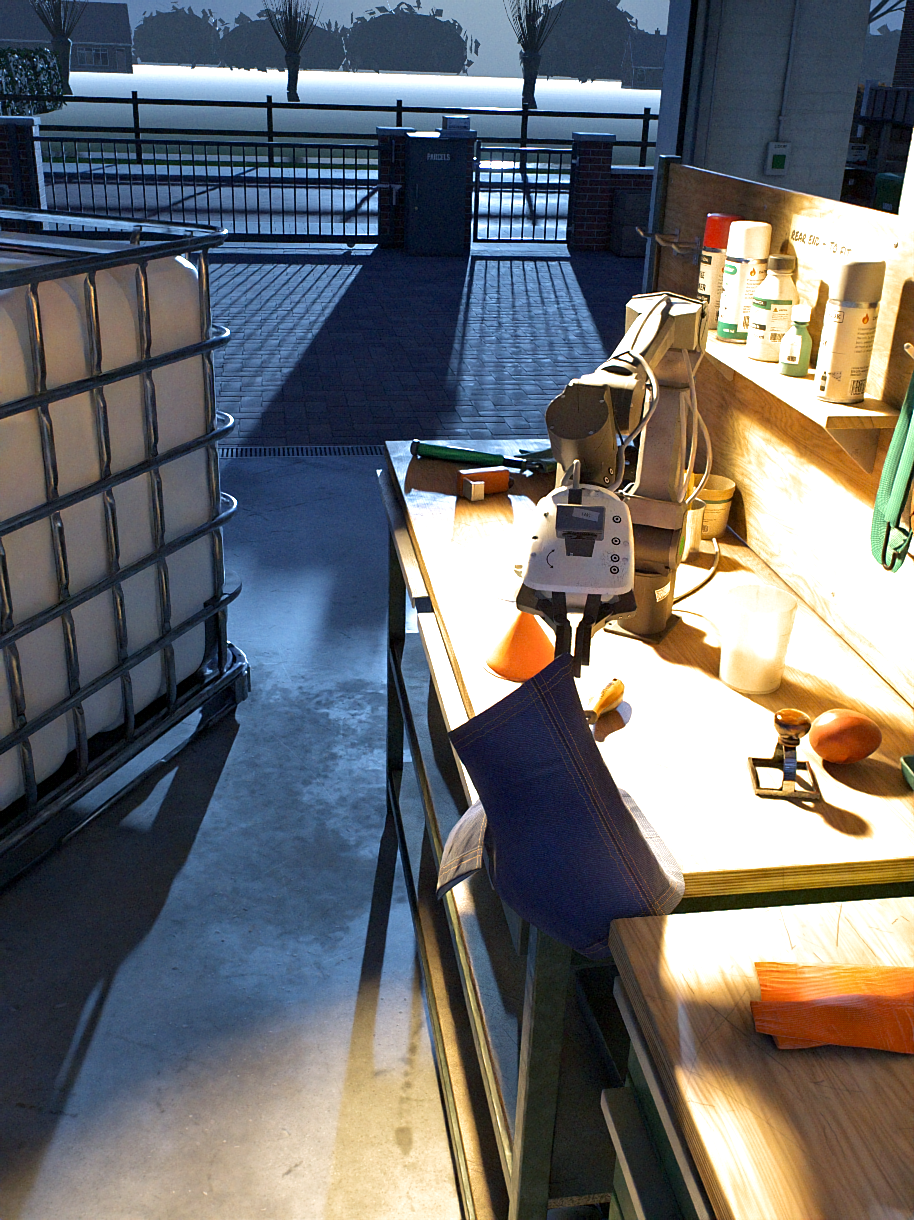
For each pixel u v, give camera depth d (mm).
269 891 2404
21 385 2170
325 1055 2011
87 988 2137
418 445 2238
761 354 1616
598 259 10837
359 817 2652
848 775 1261
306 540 4187
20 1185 1760
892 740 1332
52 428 2235
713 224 1761
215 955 2227
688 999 918
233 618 3580
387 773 2617
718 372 1962
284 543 4154
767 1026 870
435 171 10373
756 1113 819
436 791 1964
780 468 1735
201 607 2874
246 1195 1757
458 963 1637
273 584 3824
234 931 2290
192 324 2621
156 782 2754
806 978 942
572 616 1608
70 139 10176
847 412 1384
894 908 1028
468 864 1091
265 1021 2078
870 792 1232
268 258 10225
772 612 1642
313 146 10492
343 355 6888
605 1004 1522
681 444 1446
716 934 989
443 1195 1768
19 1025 2050
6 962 2191
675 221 2142
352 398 6000
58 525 2308
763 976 941
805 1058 866
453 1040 1891
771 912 1017
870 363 1466
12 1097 1908
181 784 2749
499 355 7023
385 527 4332
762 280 1695
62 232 10473
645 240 10969
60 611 2339
